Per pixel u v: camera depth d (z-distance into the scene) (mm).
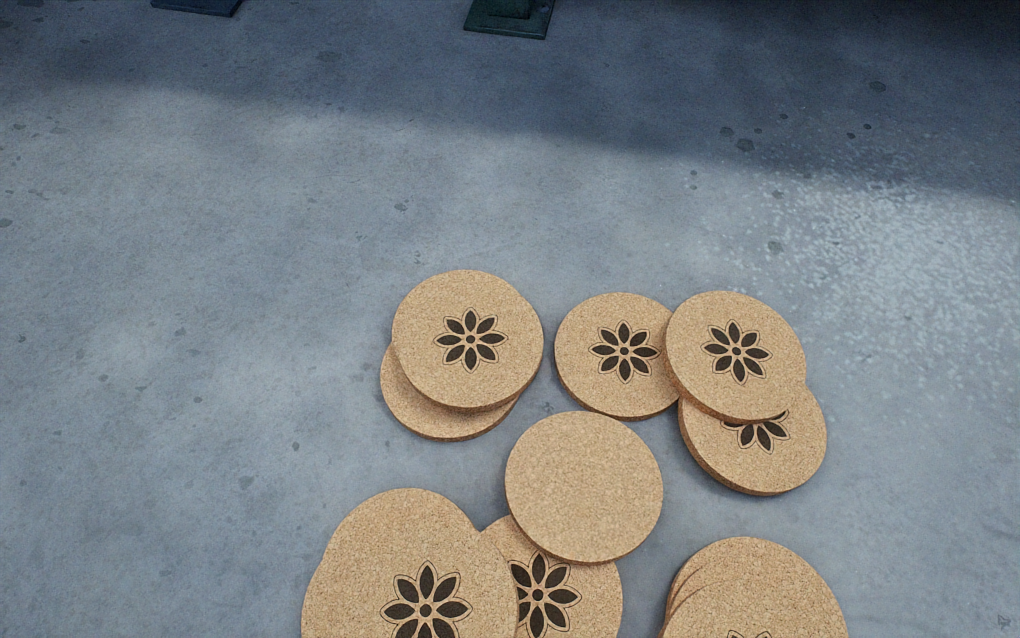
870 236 498
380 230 500
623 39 620
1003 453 409
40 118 564
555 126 559
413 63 602
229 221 505
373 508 378
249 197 518
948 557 377
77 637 355
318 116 565
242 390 431
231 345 449
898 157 540
